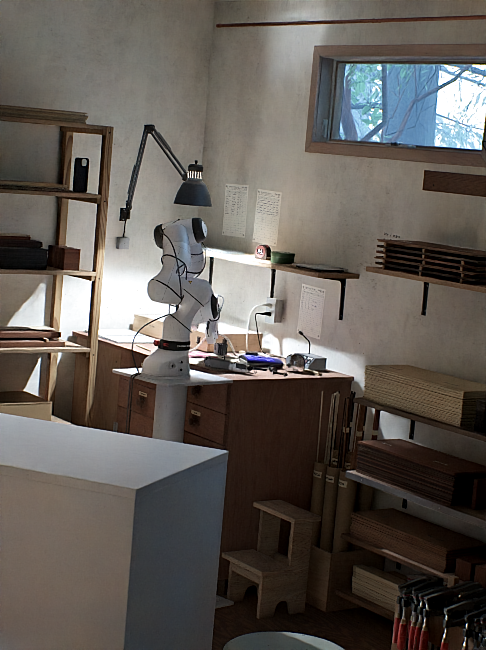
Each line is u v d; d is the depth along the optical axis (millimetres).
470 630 4267
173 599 4118
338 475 6033
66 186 6418
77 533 3877
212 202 7168
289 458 6151
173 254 5827
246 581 6010
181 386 5806
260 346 6670
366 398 5818
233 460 5988
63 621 3914
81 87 6810
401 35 6038
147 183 7085
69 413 7026
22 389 6865
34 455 4090
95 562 3863
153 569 3964
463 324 5740
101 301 7036
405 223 6018
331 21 6336
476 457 5681
